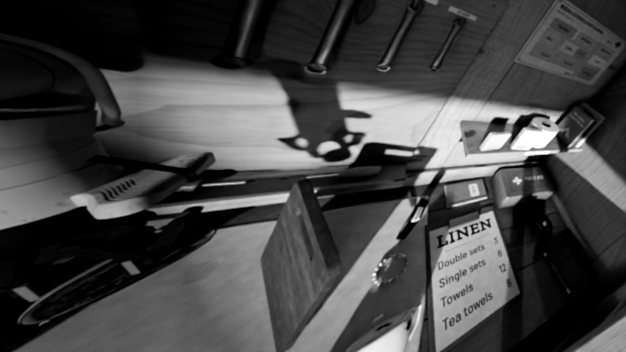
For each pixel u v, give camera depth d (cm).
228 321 34.1
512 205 79.6
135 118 32.0
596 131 89.7
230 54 30.0
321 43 34.5
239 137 39.7
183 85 32.4
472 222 66.9
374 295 43.5
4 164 14.7
